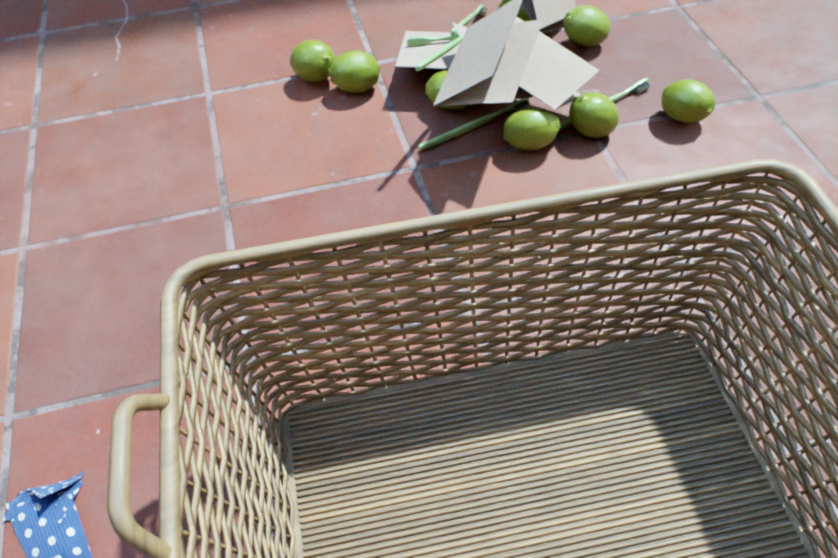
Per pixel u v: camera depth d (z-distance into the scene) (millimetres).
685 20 1087
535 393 699
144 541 386
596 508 629
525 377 710
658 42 1056
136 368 745
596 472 648
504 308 653
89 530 642
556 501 633
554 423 678
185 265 526
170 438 442
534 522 623
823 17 1079
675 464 651
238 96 1014
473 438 673
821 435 575
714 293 685
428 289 794
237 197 891
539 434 673
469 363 711
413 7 1135
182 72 1052
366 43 1082
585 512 628
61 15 1156
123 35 1116
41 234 865
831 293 547
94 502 658
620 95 970
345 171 913
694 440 664
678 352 721
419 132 954
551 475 647
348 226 856
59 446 694
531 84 880
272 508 589
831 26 1064
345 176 907
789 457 618
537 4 1000
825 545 588
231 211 878
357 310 607
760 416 649
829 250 545
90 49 1096
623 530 615
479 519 626
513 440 671
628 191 560
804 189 557
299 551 616
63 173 929
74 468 679
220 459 515
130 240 854
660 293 681
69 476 674
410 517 629
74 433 702
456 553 609
